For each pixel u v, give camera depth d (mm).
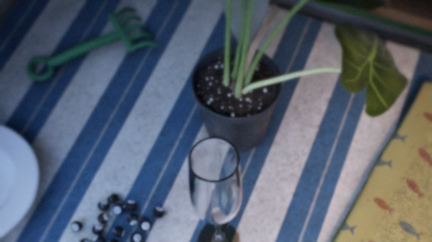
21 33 864
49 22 874
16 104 811
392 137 800
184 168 776
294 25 885
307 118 815
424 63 861
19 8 884
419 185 753
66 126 799
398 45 877
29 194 706
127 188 762
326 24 889
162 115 810
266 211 753
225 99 704
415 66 858
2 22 876
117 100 819
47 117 804
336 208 758
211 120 711
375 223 727
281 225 746
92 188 760
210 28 878
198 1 899
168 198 757
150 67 844
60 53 830
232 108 702
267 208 755
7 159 734
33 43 857
